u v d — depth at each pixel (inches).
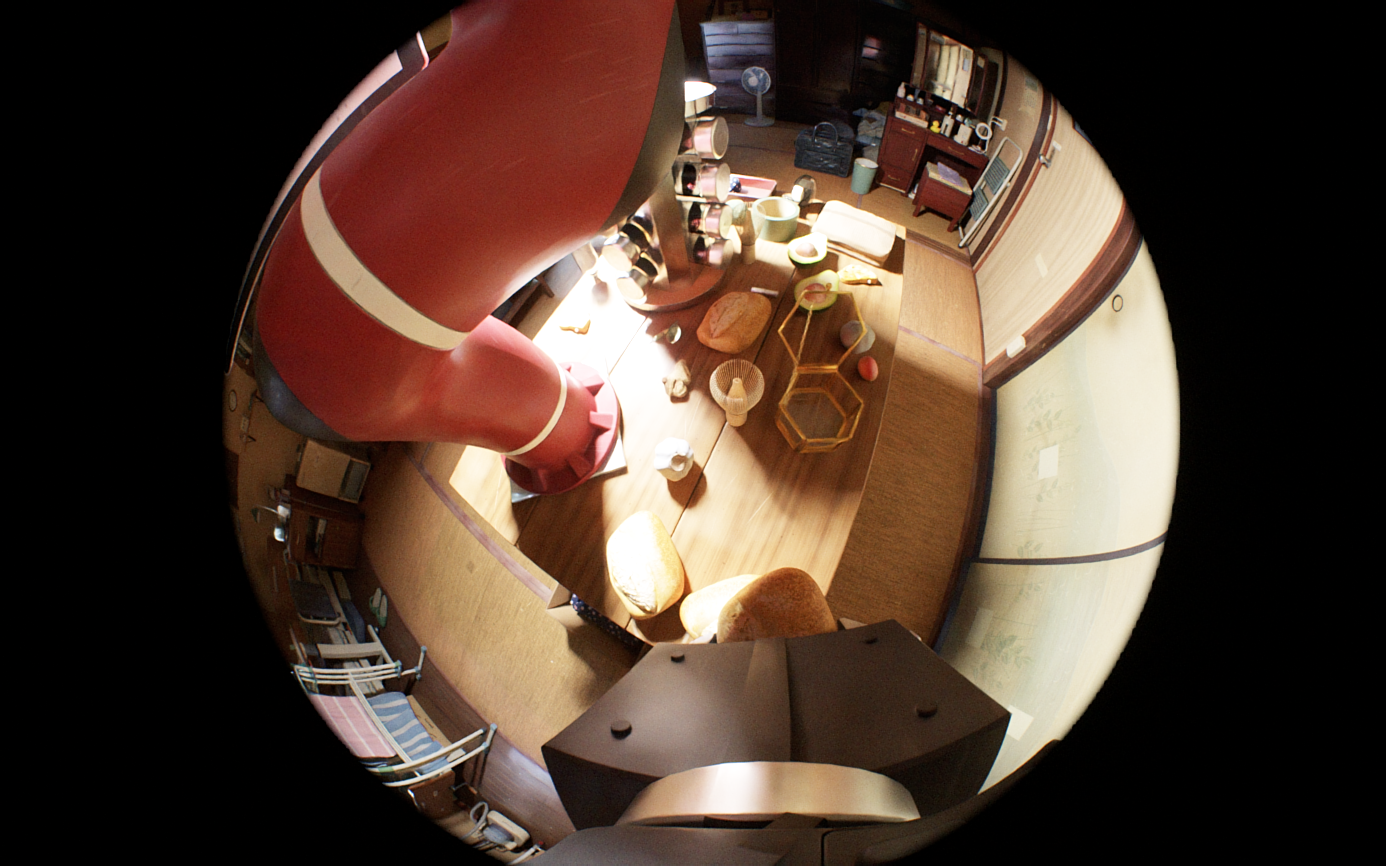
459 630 35.82
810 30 45.35
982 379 42.55
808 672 2.99
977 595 25.26
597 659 33.37
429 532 43.30
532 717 29.69
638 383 16.21
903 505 35.90
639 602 10.65
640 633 11.49
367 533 45.10
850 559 34.55
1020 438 28.98
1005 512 27.72
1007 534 25.72
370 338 2.56
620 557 11.33
